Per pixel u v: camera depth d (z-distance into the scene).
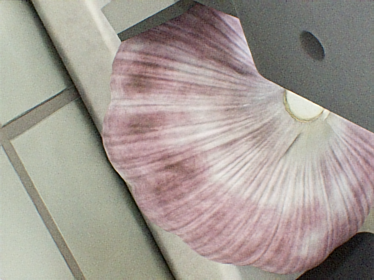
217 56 0.105
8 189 0.121
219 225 0.109
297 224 0.108
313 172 0.104
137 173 0.112
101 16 0.151
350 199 0.111
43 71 0.151
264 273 0.186
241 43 0.105
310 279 0.123
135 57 0.112
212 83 0.103
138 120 0.109
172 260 0.166
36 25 0.156
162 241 0.165
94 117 0.159
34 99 0.142
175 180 0.108
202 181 0.105
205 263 0.164
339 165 0.106
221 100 0.102
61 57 0.157
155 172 0.109
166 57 0.108
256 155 0.101
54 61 0.158
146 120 0.108
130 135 0.110
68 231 0.135
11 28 0.145
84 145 0.156
